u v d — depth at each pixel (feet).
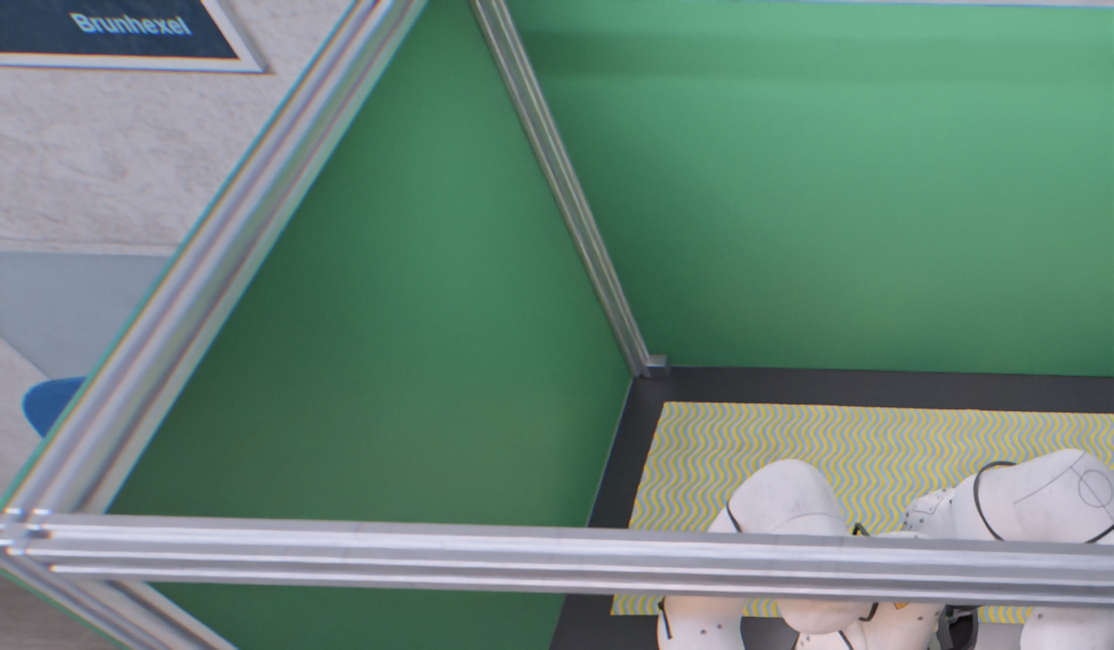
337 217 2.843
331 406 2.846
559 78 3.804
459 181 3.458
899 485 4.724
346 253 2.887
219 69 4.099
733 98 3.849
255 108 4.299
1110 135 3.925
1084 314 4.740
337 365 2.865
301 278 2.708
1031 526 2.716
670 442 4.866
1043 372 5.089
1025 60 3.675
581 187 4.215
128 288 5.252
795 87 3.800
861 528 2.739
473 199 3.551
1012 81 3.747
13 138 4.495
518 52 3.648
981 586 1.854
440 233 3.355
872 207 4.260
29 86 4.264
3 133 4.475
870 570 1.847
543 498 4.167
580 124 3.969
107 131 4.438
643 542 1.881
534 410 4.061
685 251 4.502
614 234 4.434
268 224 2.466
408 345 3.199
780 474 2.741
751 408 4.983
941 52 3.661
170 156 4.535
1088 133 3.922
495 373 3.744
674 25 3.610
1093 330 4.826
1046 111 3.848
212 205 2.410
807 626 2.633
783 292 4.691
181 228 4.894
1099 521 2.616
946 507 3.208
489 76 3.630
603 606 4.374
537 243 4.038
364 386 2.988
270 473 2.619
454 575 1.915
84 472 1.991
